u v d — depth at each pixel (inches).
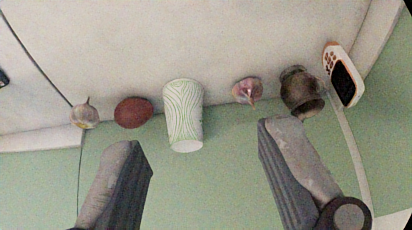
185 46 11.68
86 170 15.11
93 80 12.94
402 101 7.95
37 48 9.41
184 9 9.51
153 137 16.22
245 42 11.79
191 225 12.52
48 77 11.72
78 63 11.36
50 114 15.48
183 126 12.57
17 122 15.67
